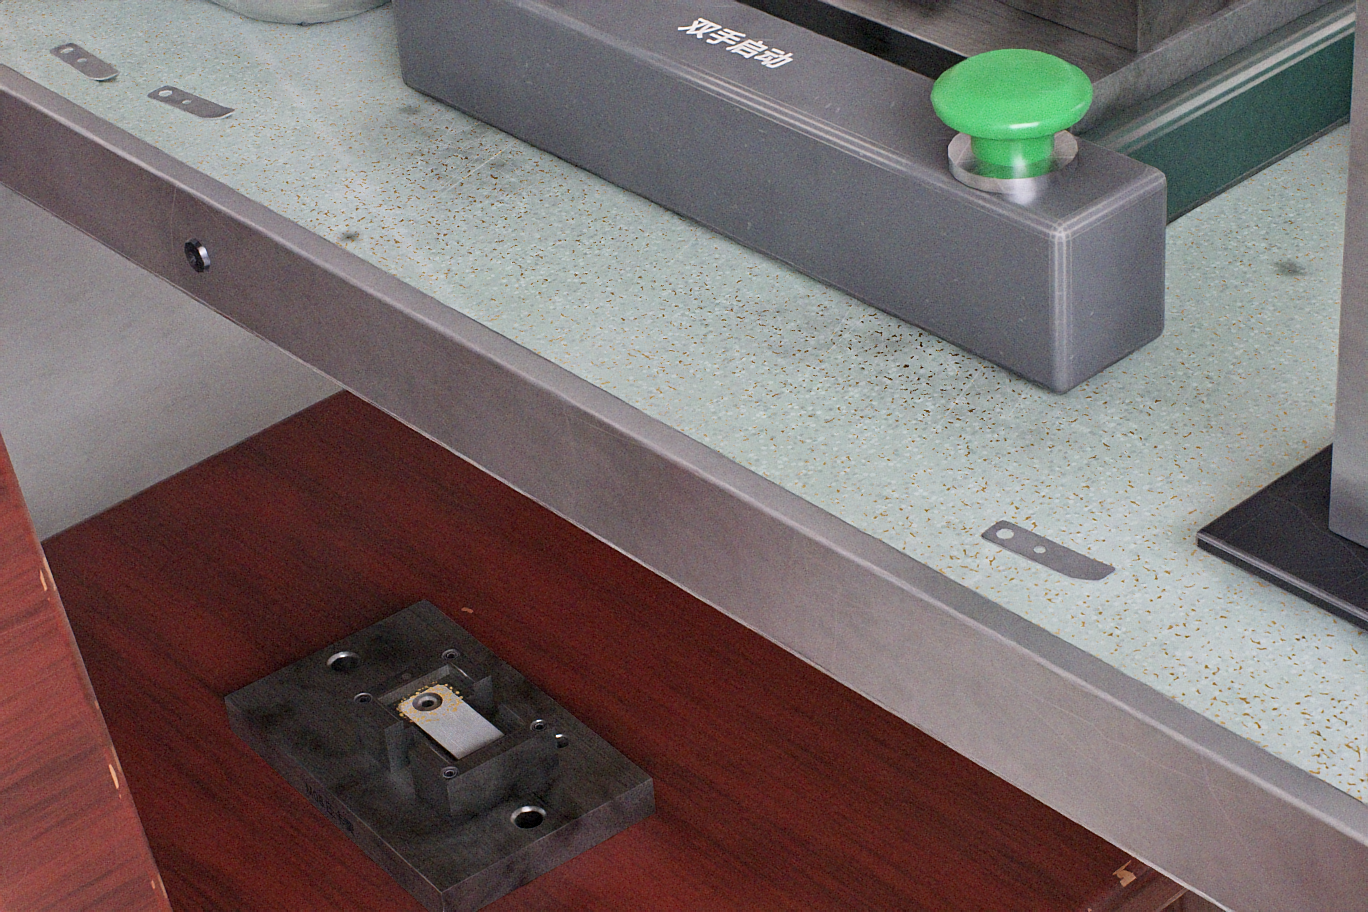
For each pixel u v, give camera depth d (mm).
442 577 1076
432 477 1130
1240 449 570
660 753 984
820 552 556
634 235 656
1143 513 555
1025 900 913
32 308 1212
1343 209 643
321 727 986
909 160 592
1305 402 582
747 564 576
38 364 1224
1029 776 536
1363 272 494
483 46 685
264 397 1312
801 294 630
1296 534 526
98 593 1083
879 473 573
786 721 993
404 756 964
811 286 633
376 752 966
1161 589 536
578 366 613
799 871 931
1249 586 534
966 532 554
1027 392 592
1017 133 567
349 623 1057
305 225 671
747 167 629
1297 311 610
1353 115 481
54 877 631
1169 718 504
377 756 967
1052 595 536
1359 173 485
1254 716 504
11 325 1208
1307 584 514
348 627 1055
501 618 1053
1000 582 541
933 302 601
